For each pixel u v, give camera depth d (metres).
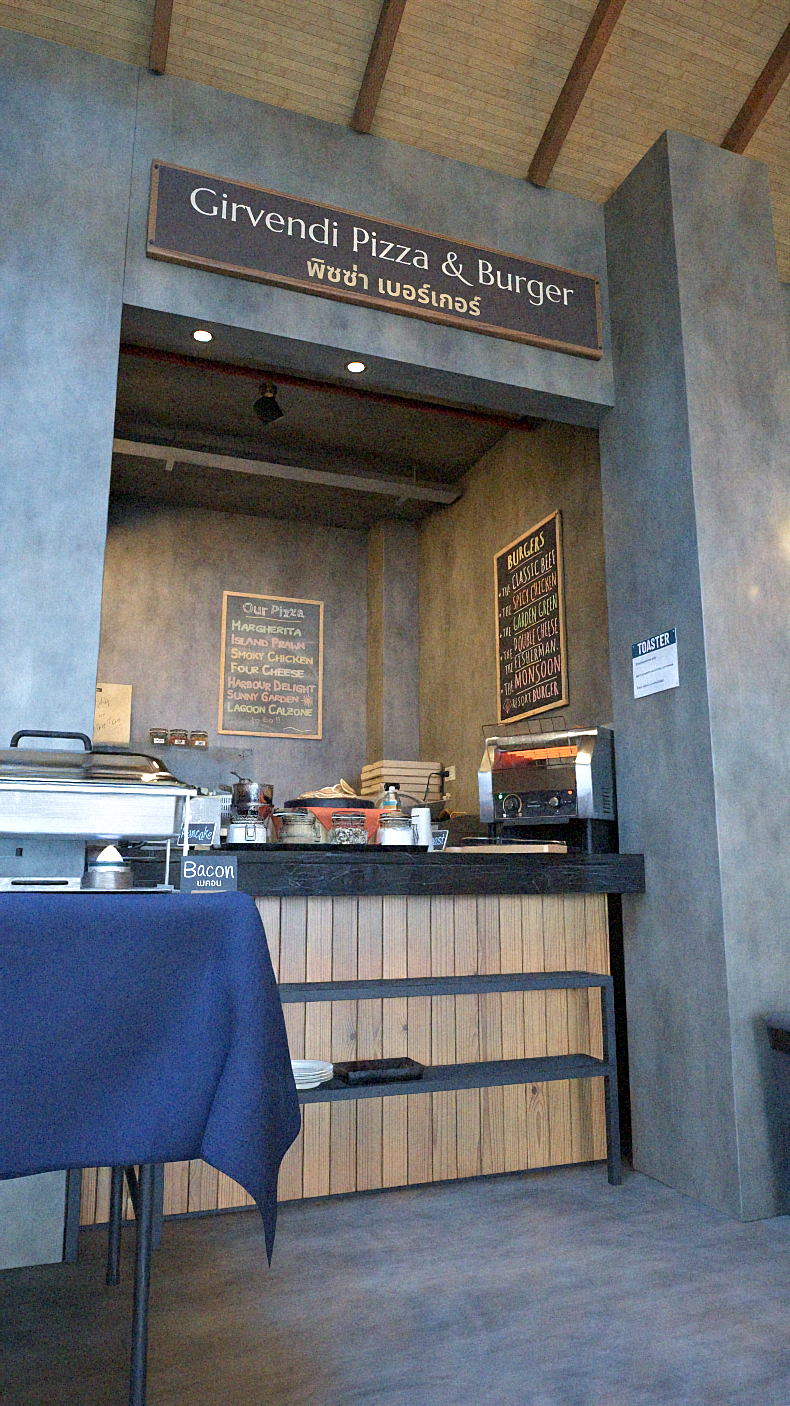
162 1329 1.647
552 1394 1.438
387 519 5.181
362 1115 2.387
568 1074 2.429
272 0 2.484
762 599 2.527
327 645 5.214
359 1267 1.915
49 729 2.122
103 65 2.485
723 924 2.284
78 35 2.481
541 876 2.481
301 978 2.395
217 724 4.903
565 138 2.910
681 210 2.696
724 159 2.808
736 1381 1.470
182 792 1.755
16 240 2.307
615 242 2.974
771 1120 2.228
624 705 2.757
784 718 2.477
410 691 5.036
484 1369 1.513
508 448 4.193
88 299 2.347
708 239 2.715
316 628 5.196
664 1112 2.447
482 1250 2.002
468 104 2.782
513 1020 2.588
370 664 5.214
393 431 4.205
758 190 2.838
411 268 2.690
